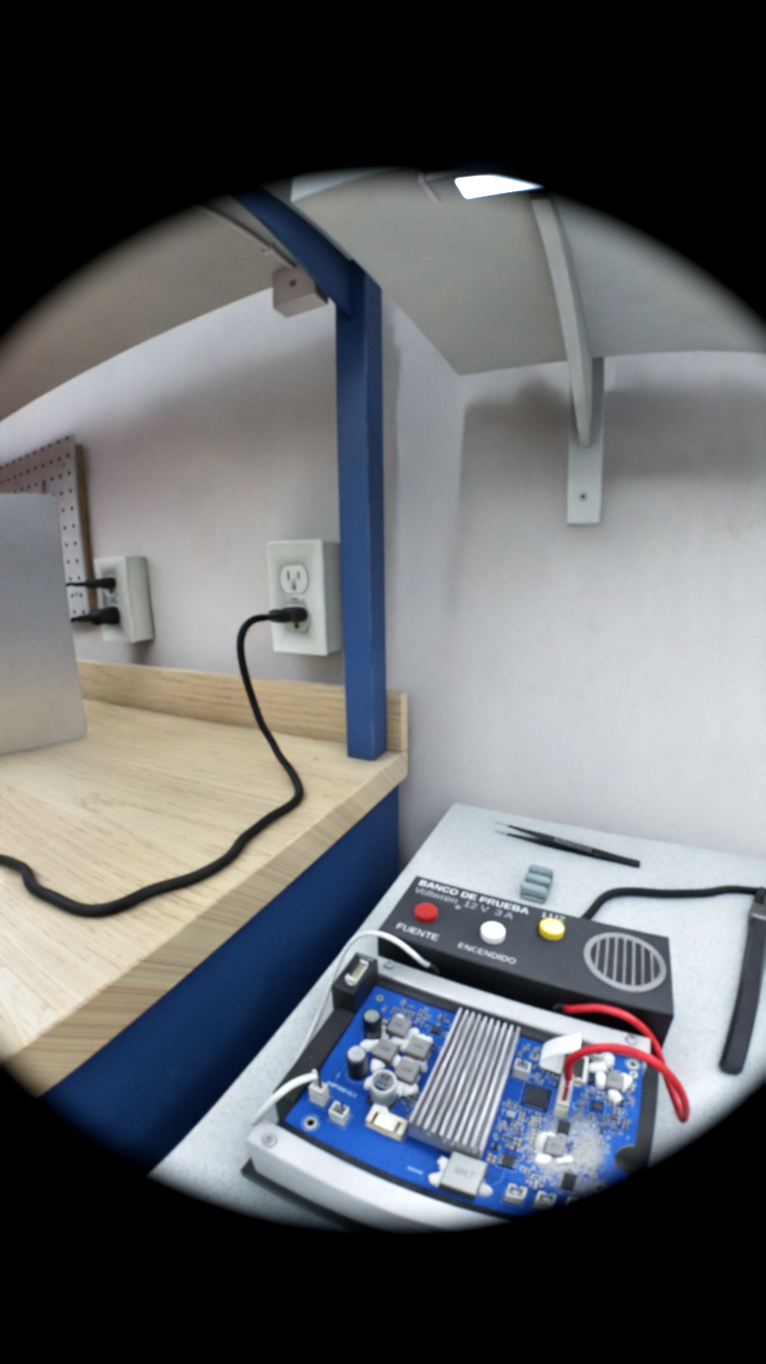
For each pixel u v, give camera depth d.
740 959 0.249
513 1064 0.172
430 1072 0.170
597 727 0.407
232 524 0.531
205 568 0.564
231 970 0.274
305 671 0.534
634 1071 0.163
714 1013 0.215
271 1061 0.203
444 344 0.302
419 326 0.278
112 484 0.607
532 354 0.313
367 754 0.438
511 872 0.350
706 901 0.304
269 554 0.473
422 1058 0.172
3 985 0.176
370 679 0.417
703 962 0.251
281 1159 0.133
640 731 0.392
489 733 0.453
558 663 0.410
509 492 0.393
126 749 0.473
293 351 0.447
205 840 0.305
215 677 0.547
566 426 0.361
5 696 0.445
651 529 0.353
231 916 0.257
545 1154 0.134
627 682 0.388
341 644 0.497
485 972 0.210
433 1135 0.138
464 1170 0.128
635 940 0.217
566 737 0.422
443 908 0.248
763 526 0.317
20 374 0.455
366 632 0.407
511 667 0.429
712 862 0.348
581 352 0.238
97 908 0.225
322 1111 0.154
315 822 0.329
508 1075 0.167
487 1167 0.132
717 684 0.357
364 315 0.341
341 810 0.360
